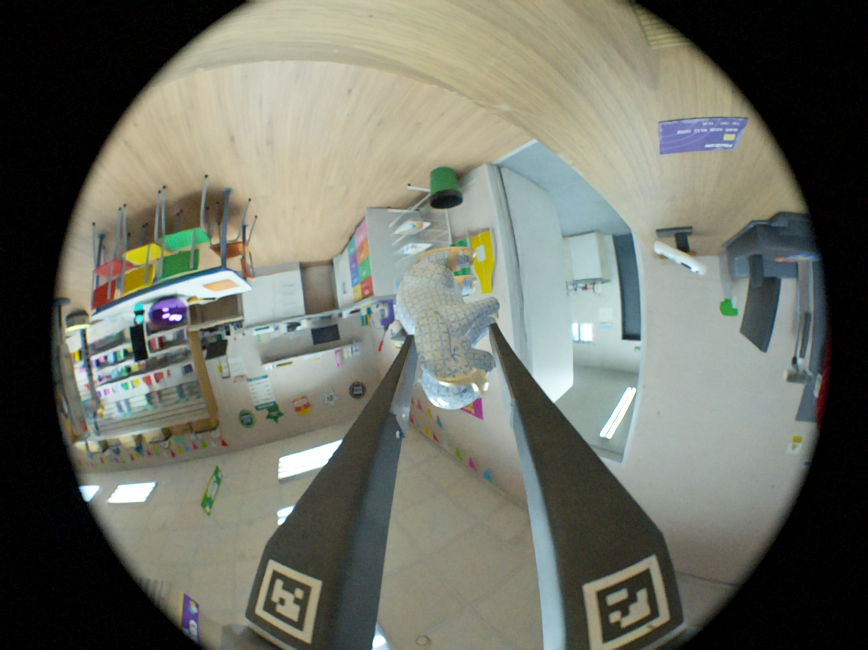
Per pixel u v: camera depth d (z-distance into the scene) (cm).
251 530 130.9
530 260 156.3
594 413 260.2
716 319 49.2
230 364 279.5
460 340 11.1
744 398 36.7
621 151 11.1
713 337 51.3
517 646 45.3
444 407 10.5
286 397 339.2
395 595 94.9
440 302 11.8
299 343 351.1
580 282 355.4
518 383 7.1
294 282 292.3
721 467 41.8
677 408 68.2
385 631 63.2
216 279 97.2
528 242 154.9
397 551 138.3
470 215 160.5
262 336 312.7
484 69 5.9
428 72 6.1
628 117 6.9
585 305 410.6
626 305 351.1
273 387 325.7
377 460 5.5
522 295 157.0
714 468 45.4
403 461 273.0
